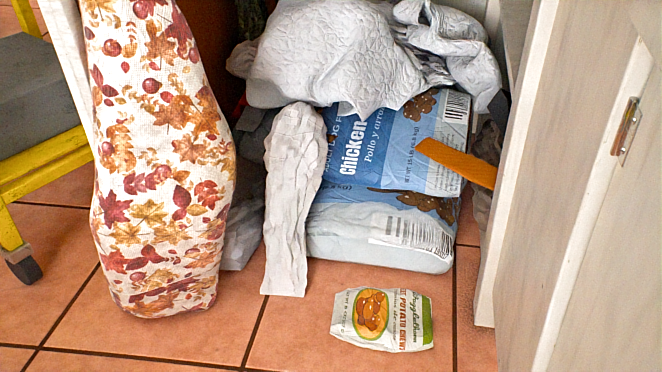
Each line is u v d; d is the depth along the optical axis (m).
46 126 1.086
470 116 1.194
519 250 0.746
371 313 1.019
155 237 0.876
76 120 1.130
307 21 1.098
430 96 1.250
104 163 0.819
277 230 1.061
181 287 0.976
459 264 1.135
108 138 0.804
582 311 0.506
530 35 0.709
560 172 0.569
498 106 1.166
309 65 1.090
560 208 0.557
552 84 0.643
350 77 1.087
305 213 1.067
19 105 1.034
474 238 1.193
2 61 1.130
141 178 0.840
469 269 1.125
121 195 0.833
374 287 1.088
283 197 1.078
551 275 0.571
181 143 0.854
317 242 1.097
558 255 0.550
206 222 0.888
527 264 0.689
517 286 0.741
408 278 1.106
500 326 0.850
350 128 1.169
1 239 1.040
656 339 0.360
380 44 1.136
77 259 1.156
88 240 1.198
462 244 1.181
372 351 0.978
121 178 0.826
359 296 1.057
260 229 1.117
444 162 1.072
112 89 0.782
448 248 1.082
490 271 0.934
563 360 0.555
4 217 1.016
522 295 0.705
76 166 1.092
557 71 0.626
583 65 0.526
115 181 0.825
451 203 1.161
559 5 0.653
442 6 1.231
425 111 1.198
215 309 1.051
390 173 1.100
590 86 0.497
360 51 1.100
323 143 1.106
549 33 0.685
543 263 0.608
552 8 0.667
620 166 0.442
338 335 0.987
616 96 0.429
